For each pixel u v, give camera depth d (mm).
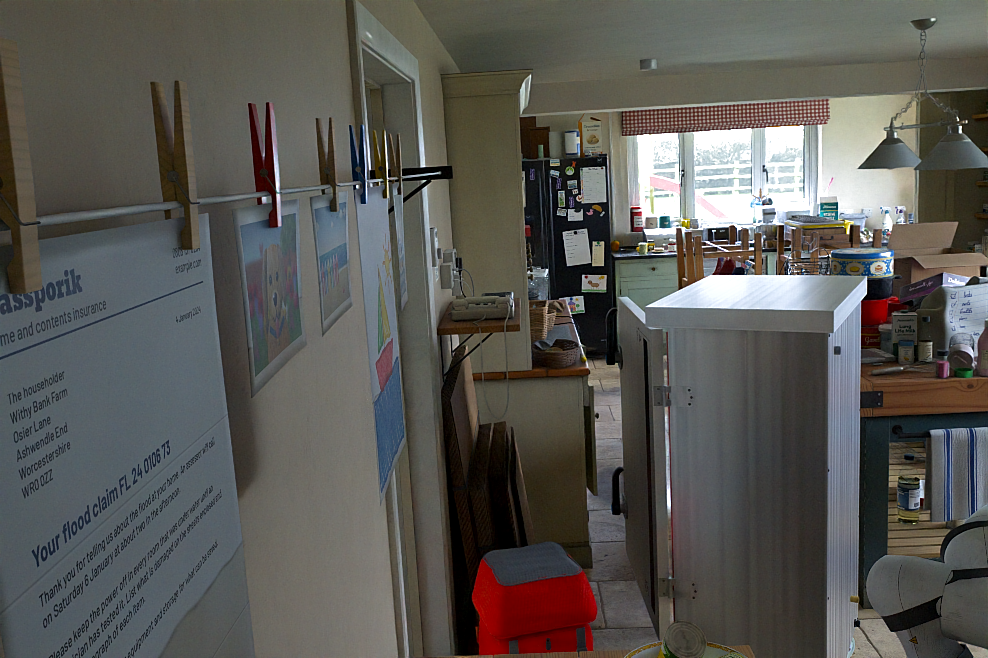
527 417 3995
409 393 2806
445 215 3590
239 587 468
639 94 6053
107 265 337
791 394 2561
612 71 5526
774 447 2610
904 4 3496
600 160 7903
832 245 6311
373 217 939
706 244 6944
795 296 2727
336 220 757
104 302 333
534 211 8001
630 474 3295
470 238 3847
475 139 3777
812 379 2528
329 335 1405
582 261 8062
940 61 5962
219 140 937
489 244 3849
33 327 284
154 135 771
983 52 5686
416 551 2893
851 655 3258
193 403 418
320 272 677
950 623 1405
